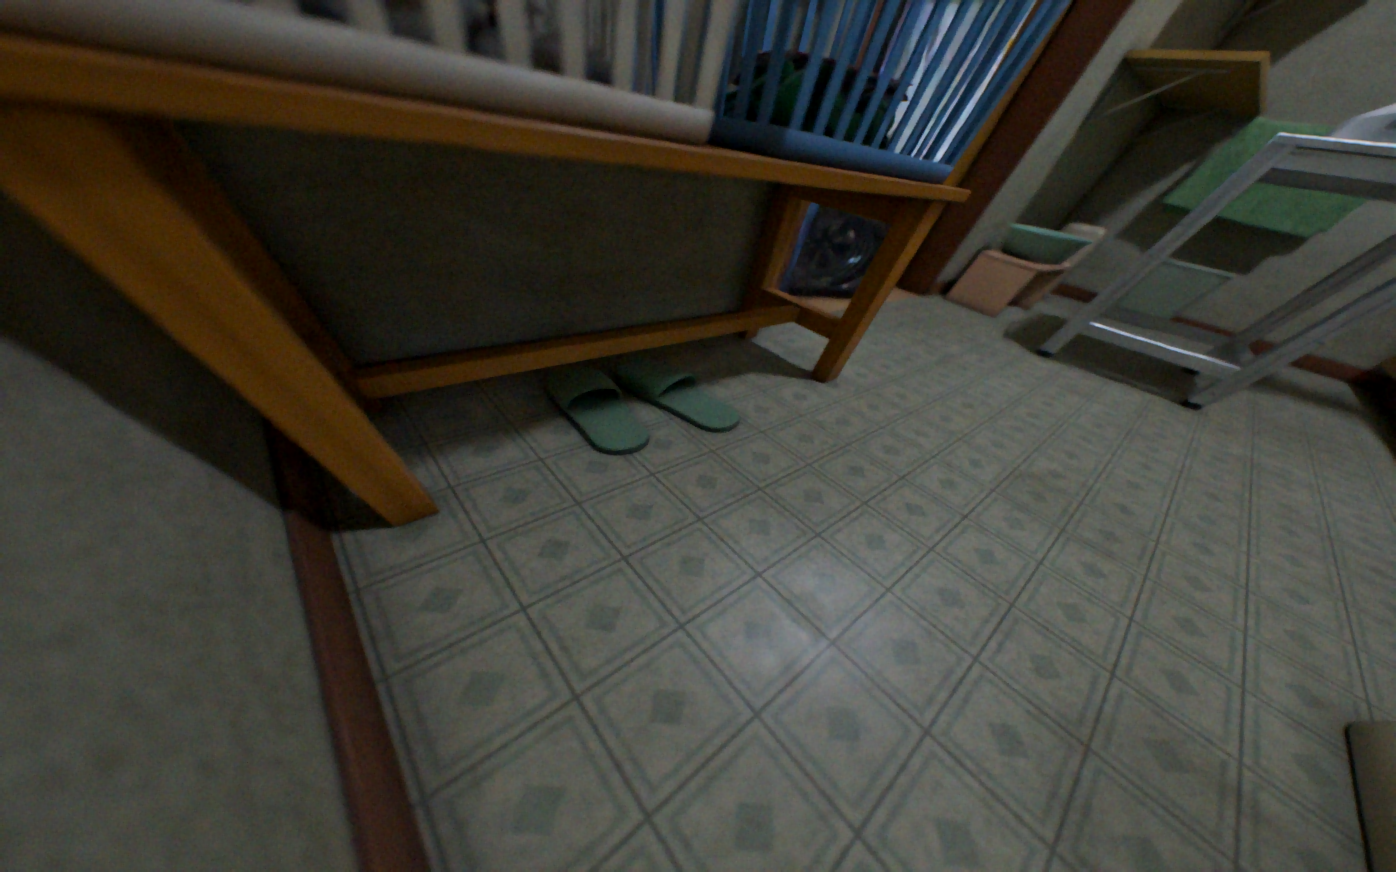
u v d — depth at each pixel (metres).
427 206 0.422
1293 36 1.161
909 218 0.528
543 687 0.301
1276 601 0.489
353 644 0.290
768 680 0.329
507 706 0.288
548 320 0.612
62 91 0.129
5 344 0.178
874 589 0.414
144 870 0.117
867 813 0.271
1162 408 0.926
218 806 0.146
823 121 0.329
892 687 0.339
